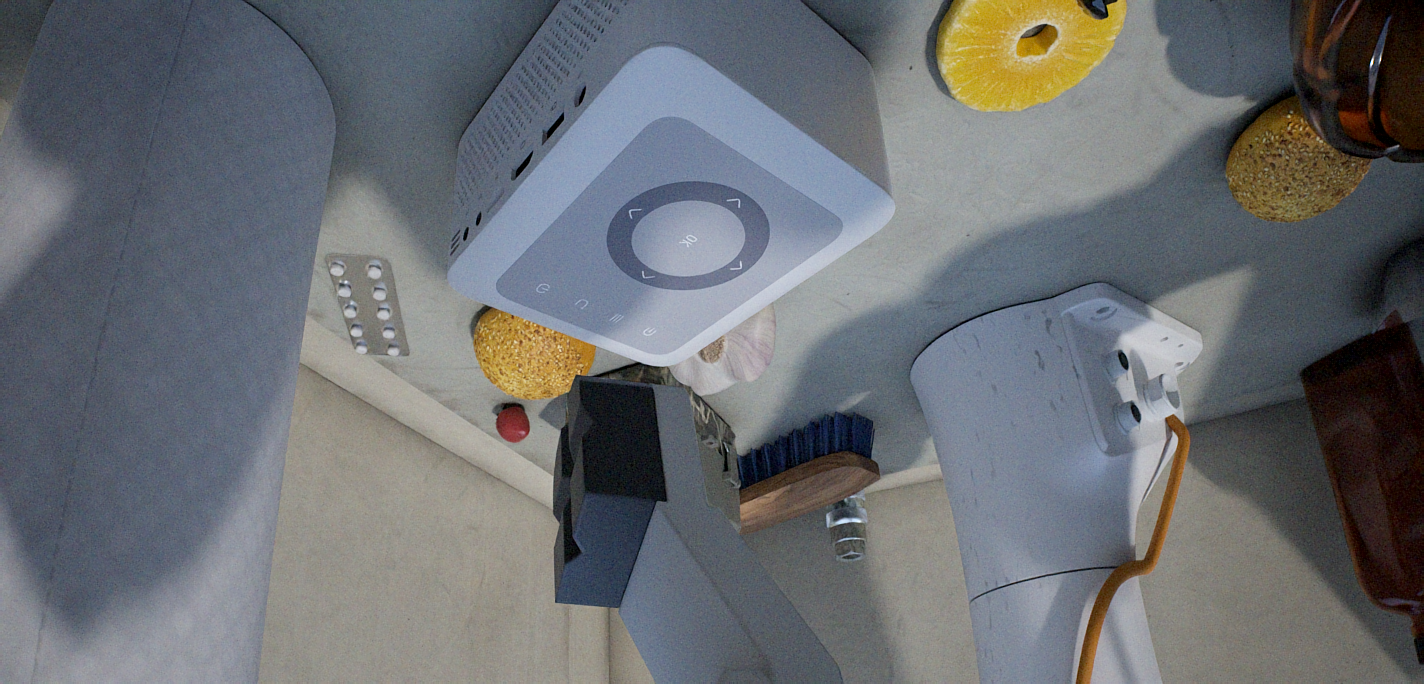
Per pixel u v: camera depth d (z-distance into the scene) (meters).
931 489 0.792
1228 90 0.353
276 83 0.289
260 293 0.268
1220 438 0.703
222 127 0.265
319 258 0.422
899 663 0.749
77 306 0.219
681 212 0.296
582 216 0.294
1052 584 0.459
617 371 0.545
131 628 0.204
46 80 0.246
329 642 0.501
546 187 0.282
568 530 0.093
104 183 0.234
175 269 0.240
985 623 0.488
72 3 0.260
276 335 0.275
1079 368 0.484
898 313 0.508
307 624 0.487
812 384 0.588
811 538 0.822
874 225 0.313
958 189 0.406
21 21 0.277
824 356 0.552
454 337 0.500
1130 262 0.473
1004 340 0.506
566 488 0.098
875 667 0.756
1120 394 0.505
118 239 0.231
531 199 0.288
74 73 0.246
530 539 0.752
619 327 0.363
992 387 0.506
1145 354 0.543
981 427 0.508
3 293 0.215
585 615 0.827
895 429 0.671
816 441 0.648
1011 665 0.463
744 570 0.083
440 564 0.622
